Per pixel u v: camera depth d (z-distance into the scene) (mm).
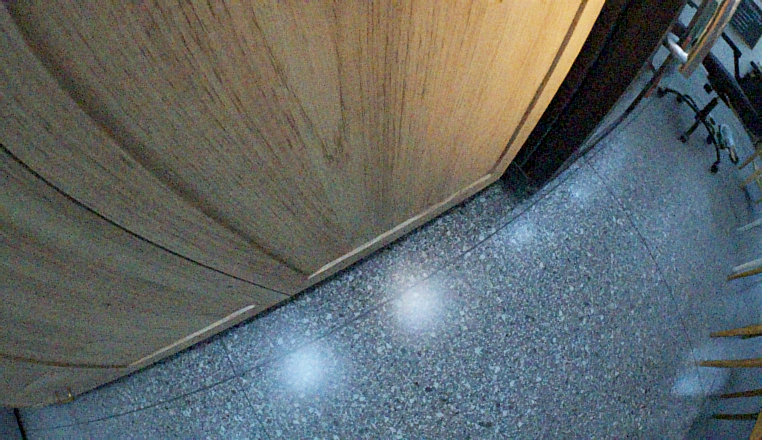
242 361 488
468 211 637
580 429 380
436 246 602
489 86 252
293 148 188
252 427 419
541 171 500
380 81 177
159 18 66
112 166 95
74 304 139
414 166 321
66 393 245
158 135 111
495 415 431
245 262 273
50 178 64
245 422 422
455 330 520
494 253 591
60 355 160
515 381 461
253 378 472
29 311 85
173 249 181
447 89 223
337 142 210
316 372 485
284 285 411
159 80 89
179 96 103
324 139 198
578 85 322
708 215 603
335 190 271
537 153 501
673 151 751
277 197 226
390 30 142
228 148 152
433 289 560
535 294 544
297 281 429
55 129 54
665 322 462
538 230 612
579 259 573
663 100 928
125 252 144
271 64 122
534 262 577
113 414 354
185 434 383
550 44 232
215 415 421
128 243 141
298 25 111
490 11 159
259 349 502
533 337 501
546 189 662
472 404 447
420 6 134
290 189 227
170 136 117
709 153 775
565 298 534
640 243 579
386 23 136
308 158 206
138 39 66
